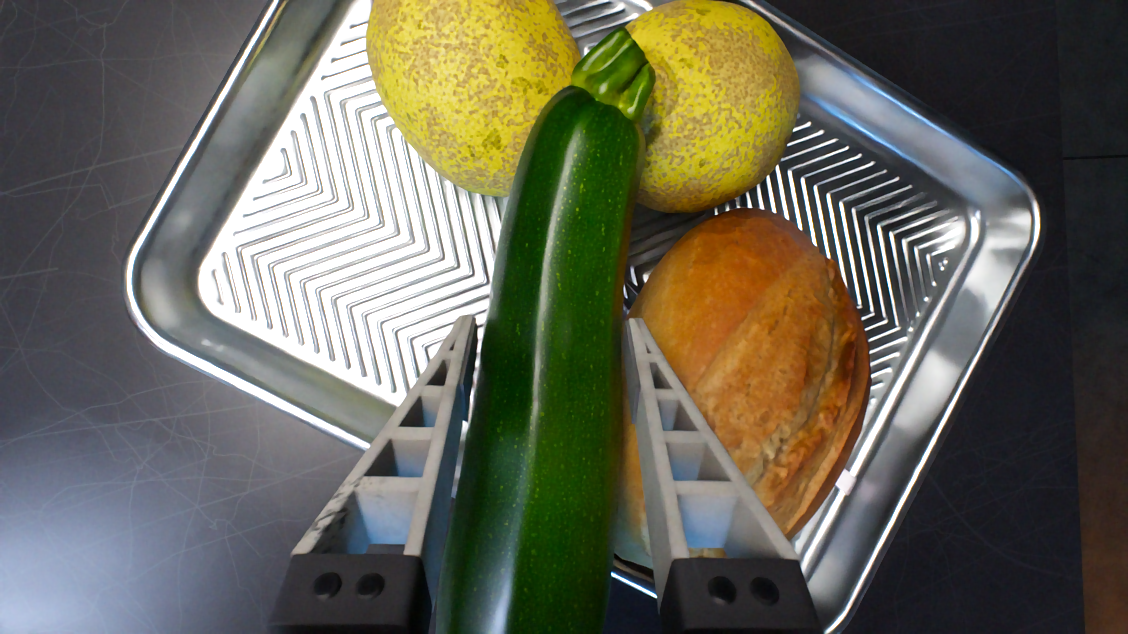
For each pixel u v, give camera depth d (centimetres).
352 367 25.2
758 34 18.7
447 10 18.4
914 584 28.4
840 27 27.3
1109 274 125.3
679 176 19.3
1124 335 126.1
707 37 17.9
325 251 25.0
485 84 18.7
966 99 28.1
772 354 18.7
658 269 21.7
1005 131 28.3
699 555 20.8
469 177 20.8
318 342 25.0
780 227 21.5
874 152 27.5
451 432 13.4
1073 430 29.1
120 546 24.5
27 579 24.1
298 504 25.2
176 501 24.7
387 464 12.8
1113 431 126.4
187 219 23.0
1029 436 28.9
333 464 25.3
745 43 18.3
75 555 24.3
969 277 27.6
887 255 27.7
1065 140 123.5
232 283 24.5
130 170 24.2
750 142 19.0
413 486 11.6
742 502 11.6
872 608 28.2
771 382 18.6
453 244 25.5
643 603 27.0
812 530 27.6
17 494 24.0
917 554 28.4
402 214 25.3
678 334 19.3
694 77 17.8
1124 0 124.1
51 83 23.8
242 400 24.8
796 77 20.4
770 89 18.6
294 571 10.1
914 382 27.4
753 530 11.3
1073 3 122.9
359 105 25.0
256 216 24.6
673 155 18.7
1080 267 124.6
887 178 27.6
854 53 27.4
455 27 18.4
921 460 25.4
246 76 22.2
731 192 20.6
